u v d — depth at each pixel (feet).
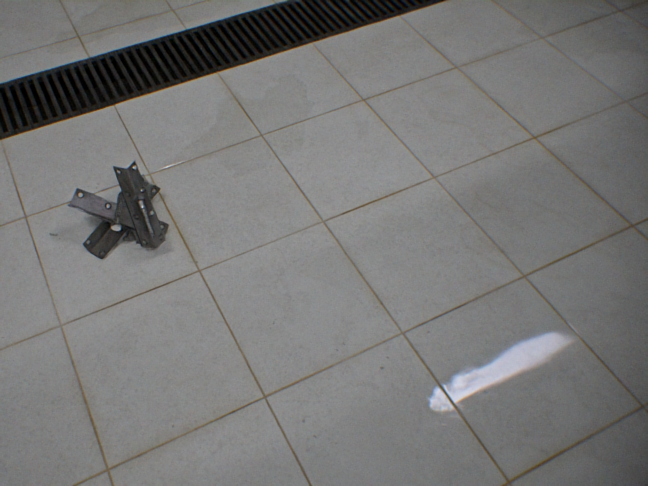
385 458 2.039
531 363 2.237
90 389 2.208
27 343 2.327
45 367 2.265
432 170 2.837
